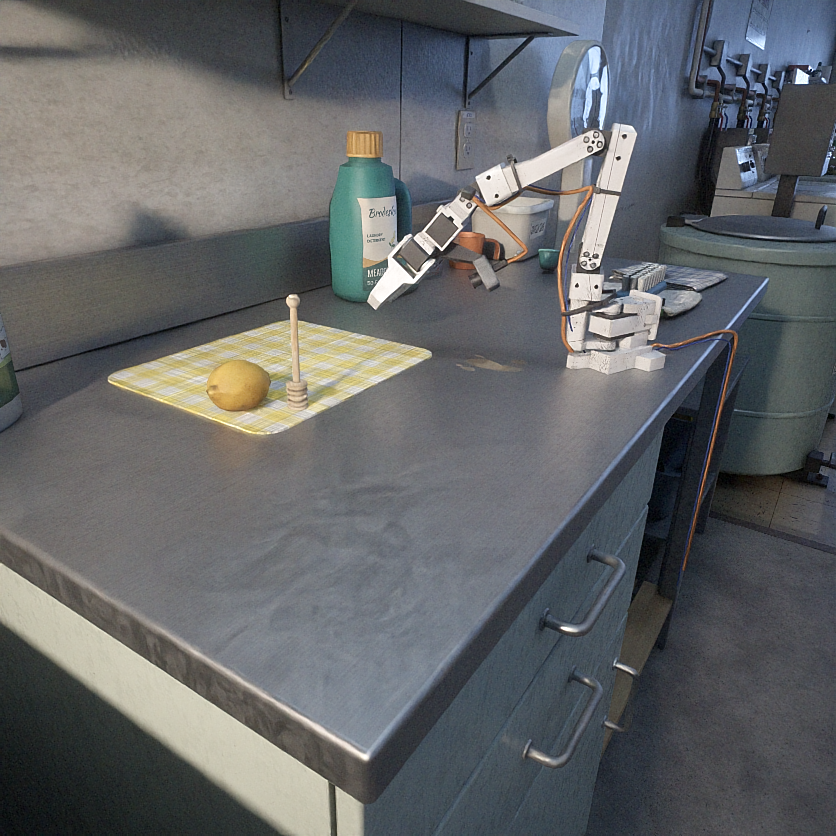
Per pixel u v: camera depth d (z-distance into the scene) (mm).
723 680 1523
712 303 1063
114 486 504
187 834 468
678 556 1501
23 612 502
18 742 627
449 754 429
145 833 516
